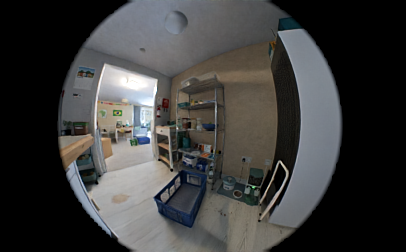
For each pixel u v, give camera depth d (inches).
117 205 17.00
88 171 22.13
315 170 8.17
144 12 13.67
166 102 75.68
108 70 42.22
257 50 31.10
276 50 16.64
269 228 10.96
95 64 22.95
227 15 18.25
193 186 39.83
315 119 9.22
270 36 22.39
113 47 24.78
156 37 29.17
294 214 8.52
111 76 51.70
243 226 14.88
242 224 15.73
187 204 27.06
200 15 19.43
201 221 18.99
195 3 13.81
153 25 21.42
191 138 63.48
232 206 24.78
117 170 40.07
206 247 9.70
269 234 9.06
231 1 11.65
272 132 31.29
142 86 90.45
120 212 14.80
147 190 31.55
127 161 56.56
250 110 37.97
